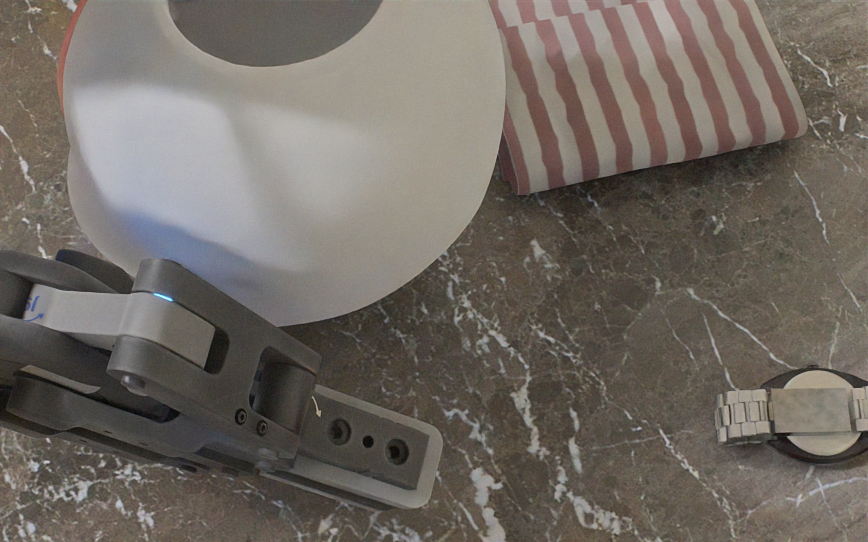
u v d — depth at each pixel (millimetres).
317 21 469
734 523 466
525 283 503
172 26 353
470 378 486
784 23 558
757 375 490
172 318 281
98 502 462
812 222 518
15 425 332
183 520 461
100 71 359
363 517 463
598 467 473
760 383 488
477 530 463
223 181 351
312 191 353
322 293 383
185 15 450
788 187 524
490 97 382
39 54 540
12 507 460
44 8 550
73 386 309
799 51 552
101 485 465
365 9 464
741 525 465
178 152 350
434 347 491
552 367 489
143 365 276
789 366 492
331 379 485
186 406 294
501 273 504
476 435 477
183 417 323
